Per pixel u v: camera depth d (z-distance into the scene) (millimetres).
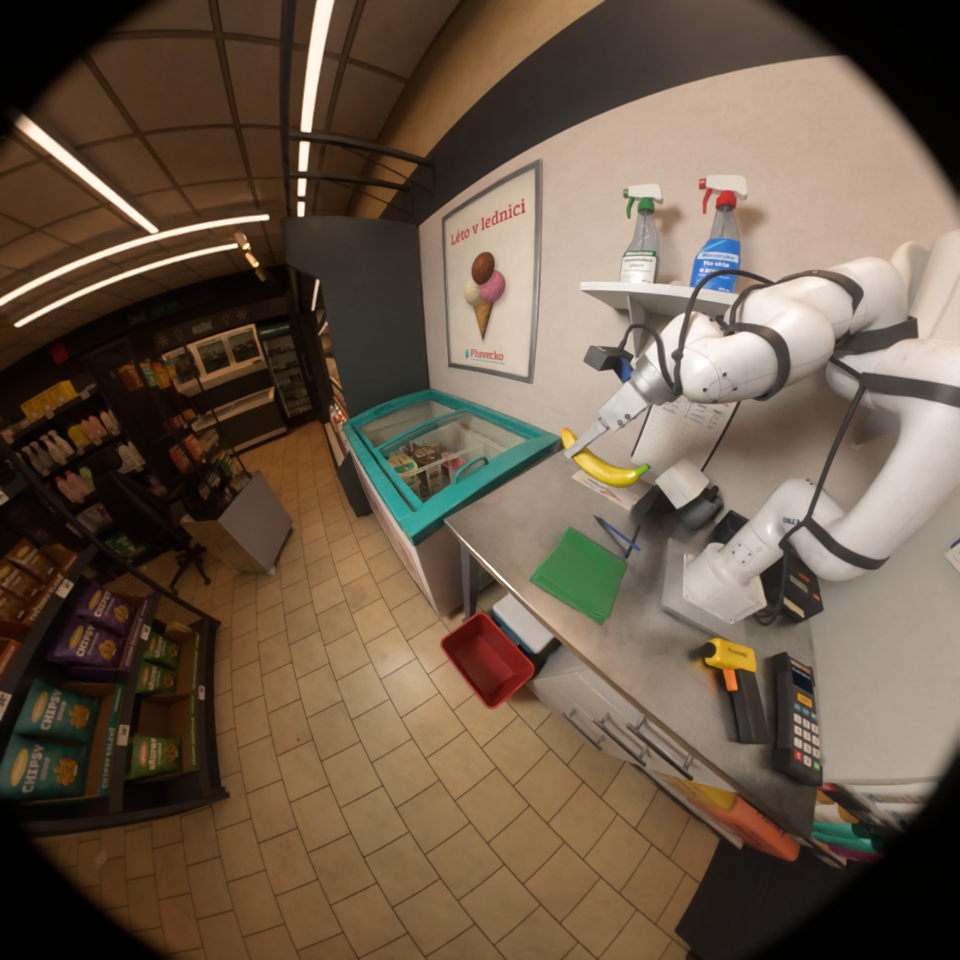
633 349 471
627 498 523
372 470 747
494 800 355
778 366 77
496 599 1123
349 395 1166
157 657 370
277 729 476
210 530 823
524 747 517
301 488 1983
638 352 461
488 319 840
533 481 604
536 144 280
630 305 317
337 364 1032
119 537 742
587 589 327
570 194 338
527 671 642
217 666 609
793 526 115
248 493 1058
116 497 497
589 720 375
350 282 835
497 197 482
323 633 914
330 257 705
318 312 1806
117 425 615
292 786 304
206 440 1450
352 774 404
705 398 142
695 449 423
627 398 233
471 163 443
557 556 389
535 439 774
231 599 956
